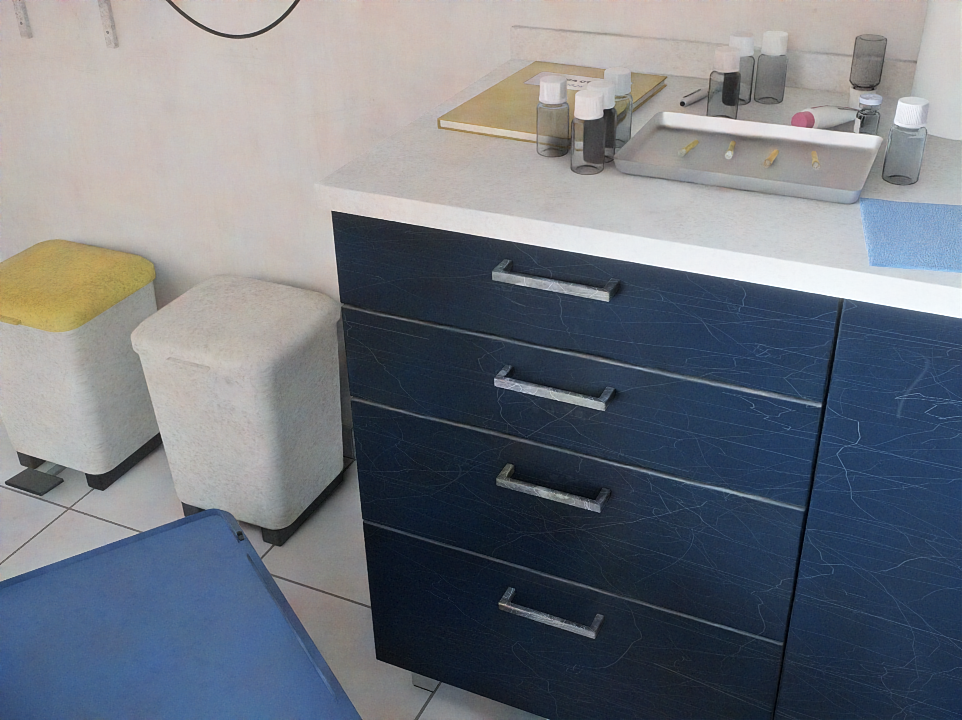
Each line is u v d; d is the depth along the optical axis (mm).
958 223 1113
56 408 2152
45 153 2297
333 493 2222
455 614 1557
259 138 2031
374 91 1875
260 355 1855
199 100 2050
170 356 1910
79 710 1339
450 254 1259
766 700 1378
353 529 2122
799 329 1115
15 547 2100
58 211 2365
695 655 1394
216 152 2093
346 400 2260
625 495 1318
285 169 2040
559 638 1488
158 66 2054
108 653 1421
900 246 1065
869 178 1237
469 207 1192
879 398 1115
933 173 1245
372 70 1856
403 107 1865
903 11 1458
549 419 1313
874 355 1095
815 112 1349
